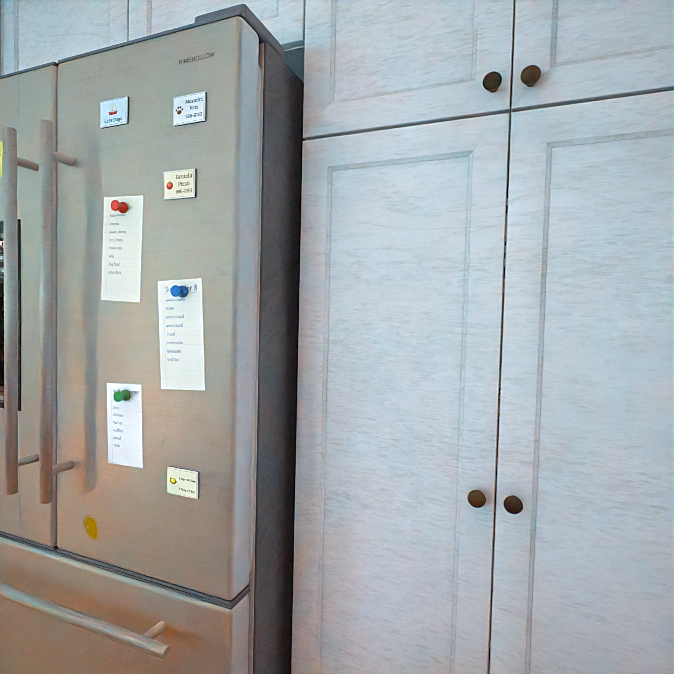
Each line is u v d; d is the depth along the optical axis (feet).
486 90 2.642
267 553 3.036
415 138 2.805
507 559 2.669
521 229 2.592
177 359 2.765
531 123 2.557
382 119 2.880
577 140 2.482
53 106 3.128
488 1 2.625
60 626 3.228
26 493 3.327
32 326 3.254
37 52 4.082
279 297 3.054
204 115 2.628
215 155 2.623
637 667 2.453
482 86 2.650
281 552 3.217
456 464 2.786
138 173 2.844
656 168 2.360
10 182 3.005
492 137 2.637
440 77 2.760
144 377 2.871
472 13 2.680
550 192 2.550
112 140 2.918
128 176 2.876
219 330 2.646
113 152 2.918
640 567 2.436
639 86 2.361
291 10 3.099
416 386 2.866
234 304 2.612
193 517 2.754
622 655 2.478
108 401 2.991
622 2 2.397
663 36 2.334
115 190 2.920
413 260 2.852
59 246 3.128
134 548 2.942
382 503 2.972
